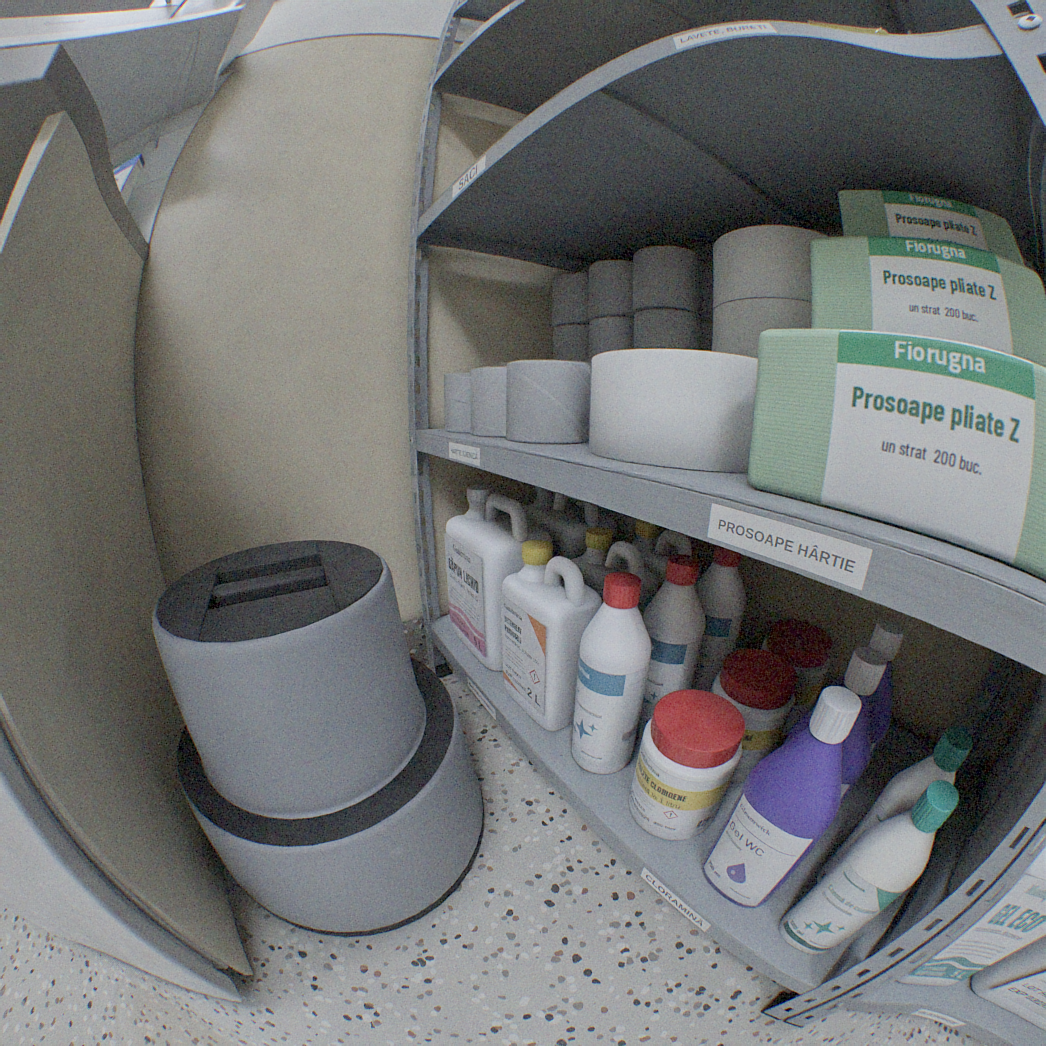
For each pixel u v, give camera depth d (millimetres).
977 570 121
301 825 304
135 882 132
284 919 305
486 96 542
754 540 223
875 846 181
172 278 417
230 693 271
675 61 176
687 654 479
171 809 301
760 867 261
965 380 125
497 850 479
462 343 750
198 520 565
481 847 482
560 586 539
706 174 370
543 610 497
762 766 277
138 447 471
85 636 243
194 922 184
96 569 296
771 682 419
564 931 363
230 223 440
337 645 322
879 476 177
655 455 323
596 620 437
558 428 461
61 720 151
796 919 225
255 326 534
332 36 285
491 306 758
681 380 296
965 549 143
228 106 288
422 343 678
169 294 425
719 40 113
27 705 100
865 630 553
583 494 347
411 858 351
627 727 450
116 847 141
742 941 243
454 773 430
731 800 420
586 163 396
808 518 193
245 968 200
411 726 425
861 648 285
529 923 373
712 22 208
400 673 409
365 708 351
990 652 364
